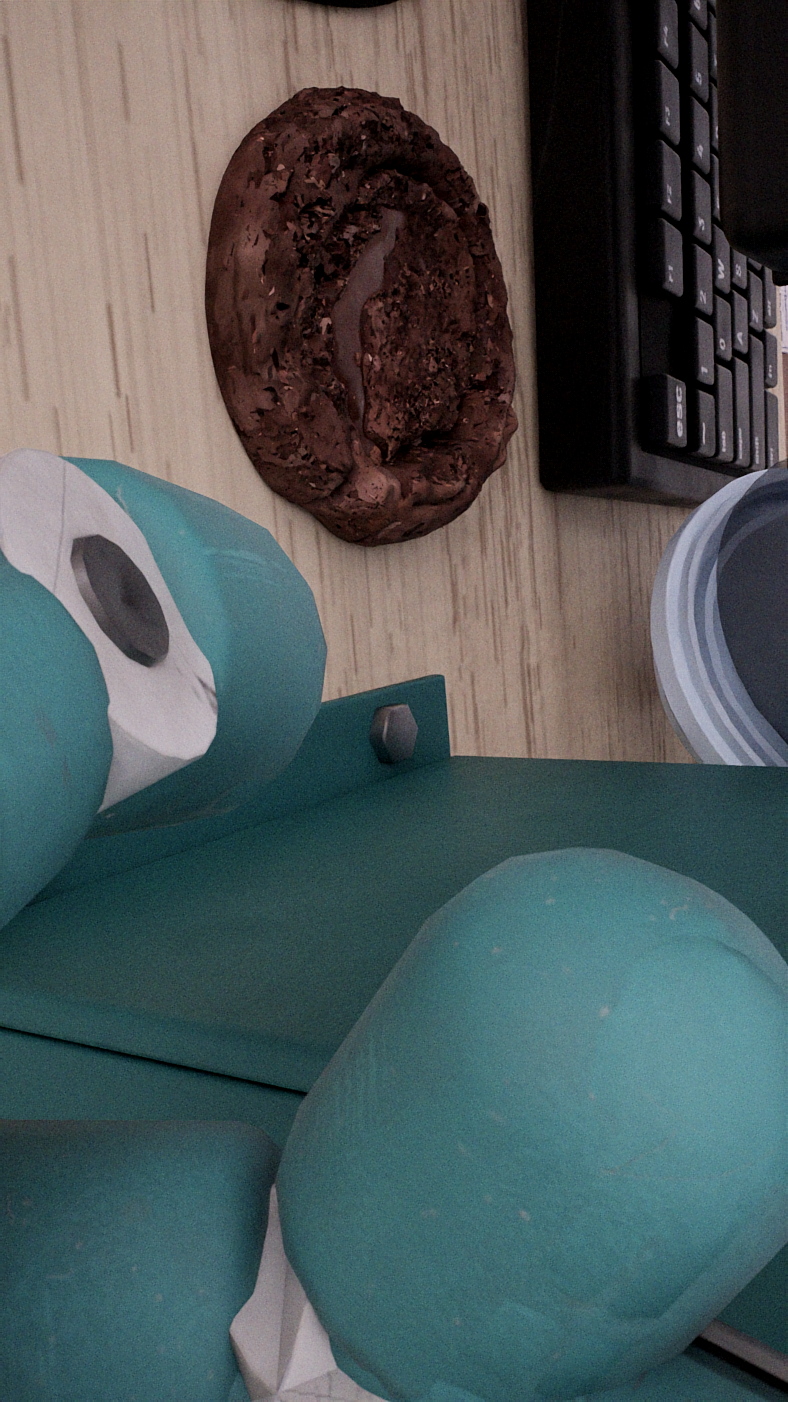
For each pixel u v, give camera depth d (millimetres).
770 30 158
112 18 220
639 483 336
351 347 258
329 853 217
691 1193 51
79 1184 65
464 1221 54
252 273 232
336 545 272
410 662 294
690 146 354
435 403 279
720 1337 60
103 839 214
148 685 60
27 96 206
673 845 205
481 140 317
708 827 214
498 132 324
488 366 294
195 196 237
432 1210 54
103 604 59
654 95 330
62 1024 157
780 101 158
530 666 339
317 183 242
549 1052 52
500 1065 53
